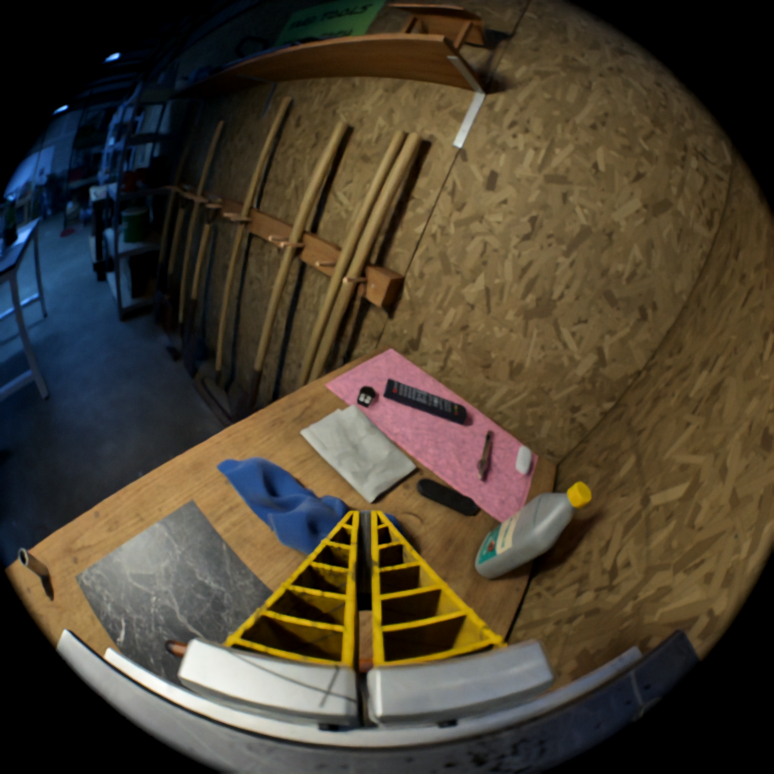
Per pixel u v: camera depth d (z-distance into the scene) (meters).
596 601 0.244
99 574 0.195
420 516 0.481
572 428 0.703
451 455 0.613
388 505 0.480
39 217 2.427
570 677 0.159
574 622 0.247
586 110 0.356
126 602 0.193
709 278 0.315
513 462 0.657
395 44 0.327
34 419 0.782
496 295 0.705
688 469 0.233
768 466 0.076
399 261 0.819
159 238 1.641
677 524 0.198
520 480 0.618
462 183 0.629
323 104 0.703
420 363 0.910
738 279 0.200
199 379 1.574
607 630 0.181
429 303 0.819
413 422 0.651
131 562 0.240
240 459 0.444
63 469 0.768
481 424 0.727
